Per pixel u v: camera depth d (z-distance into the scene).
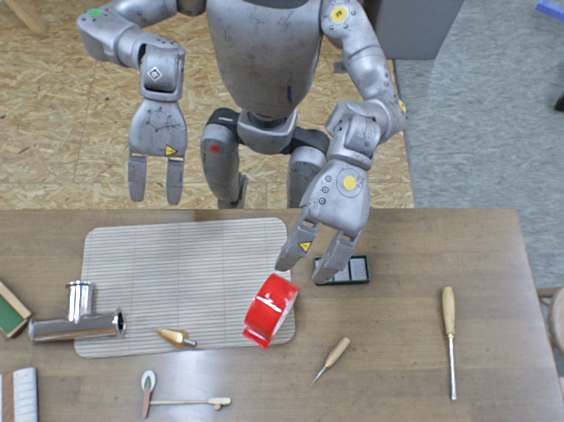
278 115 1.043
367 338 0.843
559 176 2.000
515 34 2.343
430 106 2.134
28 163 1.940
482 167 2.006
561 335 1.260
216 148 1.207
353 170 0.616
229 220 0.928
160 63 0.663
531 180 1.987
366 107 0.676
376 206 1.910
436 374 0.820
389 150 2.026
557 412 0.801
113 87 2.119
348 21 0.797
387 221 0.942
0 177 1.908
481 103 2.152
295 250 0.614
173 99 0.689
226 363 0.816
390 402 0.798
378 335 0.846
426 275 0.897
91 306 0.828
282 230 0.923
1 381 0.779
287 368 0.816
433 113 2.118
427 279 0.893
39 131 2.007
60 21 2.277
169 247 0.900
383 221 0.942
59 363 0.807
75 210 0.929
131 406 0.782
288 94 0.965
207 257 0.894
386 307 0.868
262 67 0.893
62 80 2.126
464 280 0.895
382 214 0.948
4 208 1.850
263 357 0.823
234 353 0.824
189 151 1.990
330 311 0.861
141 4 0.789
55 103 2.072
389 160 2.005
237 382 0.804
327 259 0.632
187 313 0.847
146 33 0.722
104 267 0.879
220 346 0.825
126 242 0.901
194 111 2.079
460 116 2.116
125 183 1.915
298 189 1.244
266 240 0.912
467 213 0.956
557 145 2.067
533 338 0.853
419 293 0.881
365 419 0.786
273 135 1.128
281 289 0.774
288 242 0.619
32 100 2.074
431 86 2.184
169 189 0.768
